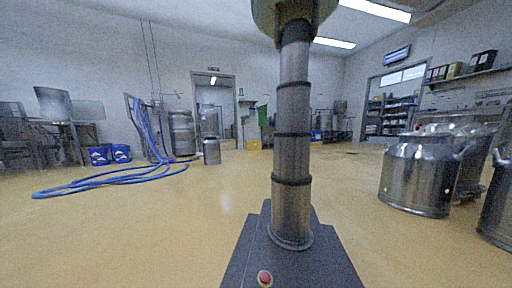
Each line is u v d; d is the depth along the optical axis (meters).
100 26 3.091
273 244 0.541
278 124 0.506
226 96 8.460
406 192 1.073
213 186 1.672
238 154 3.613
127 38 3.246
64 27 2.947
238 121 4.382
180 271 0.697
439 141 0.997
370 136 7.077
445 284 0.634
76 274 0.727
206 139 2.590
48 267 0.780
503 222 0.796
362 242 0.827
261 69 4.360
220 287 0.503
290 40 0.435
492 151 2.757
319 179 1.772
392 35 4.160
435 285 0.628
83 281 0.691
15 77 2.864
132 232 0.978
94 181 1.905
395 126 6.839
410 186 1.053
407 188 1.066
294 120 0.463
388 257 0.739
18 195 1.699
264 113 4.074
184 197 1.432
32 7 2.810
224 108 8.534
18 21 2.788
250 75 4.276
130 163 3.038
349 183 1.628
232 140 7.717
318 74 5.089
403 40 3.972
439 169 0.967
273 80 4.550
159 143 3.767
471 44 3.140
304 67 0.447
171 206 1.276
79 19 2.991
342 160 2.661
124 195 1.540
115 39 3.188
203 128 2.519
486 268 0.710
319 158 2.879
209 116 2.464
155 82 3.529
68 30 2.968
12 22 2.772
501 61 2.905
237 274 0.542
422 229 0.928
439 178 0.976
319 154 3.268
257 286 0.406
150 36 3.366
